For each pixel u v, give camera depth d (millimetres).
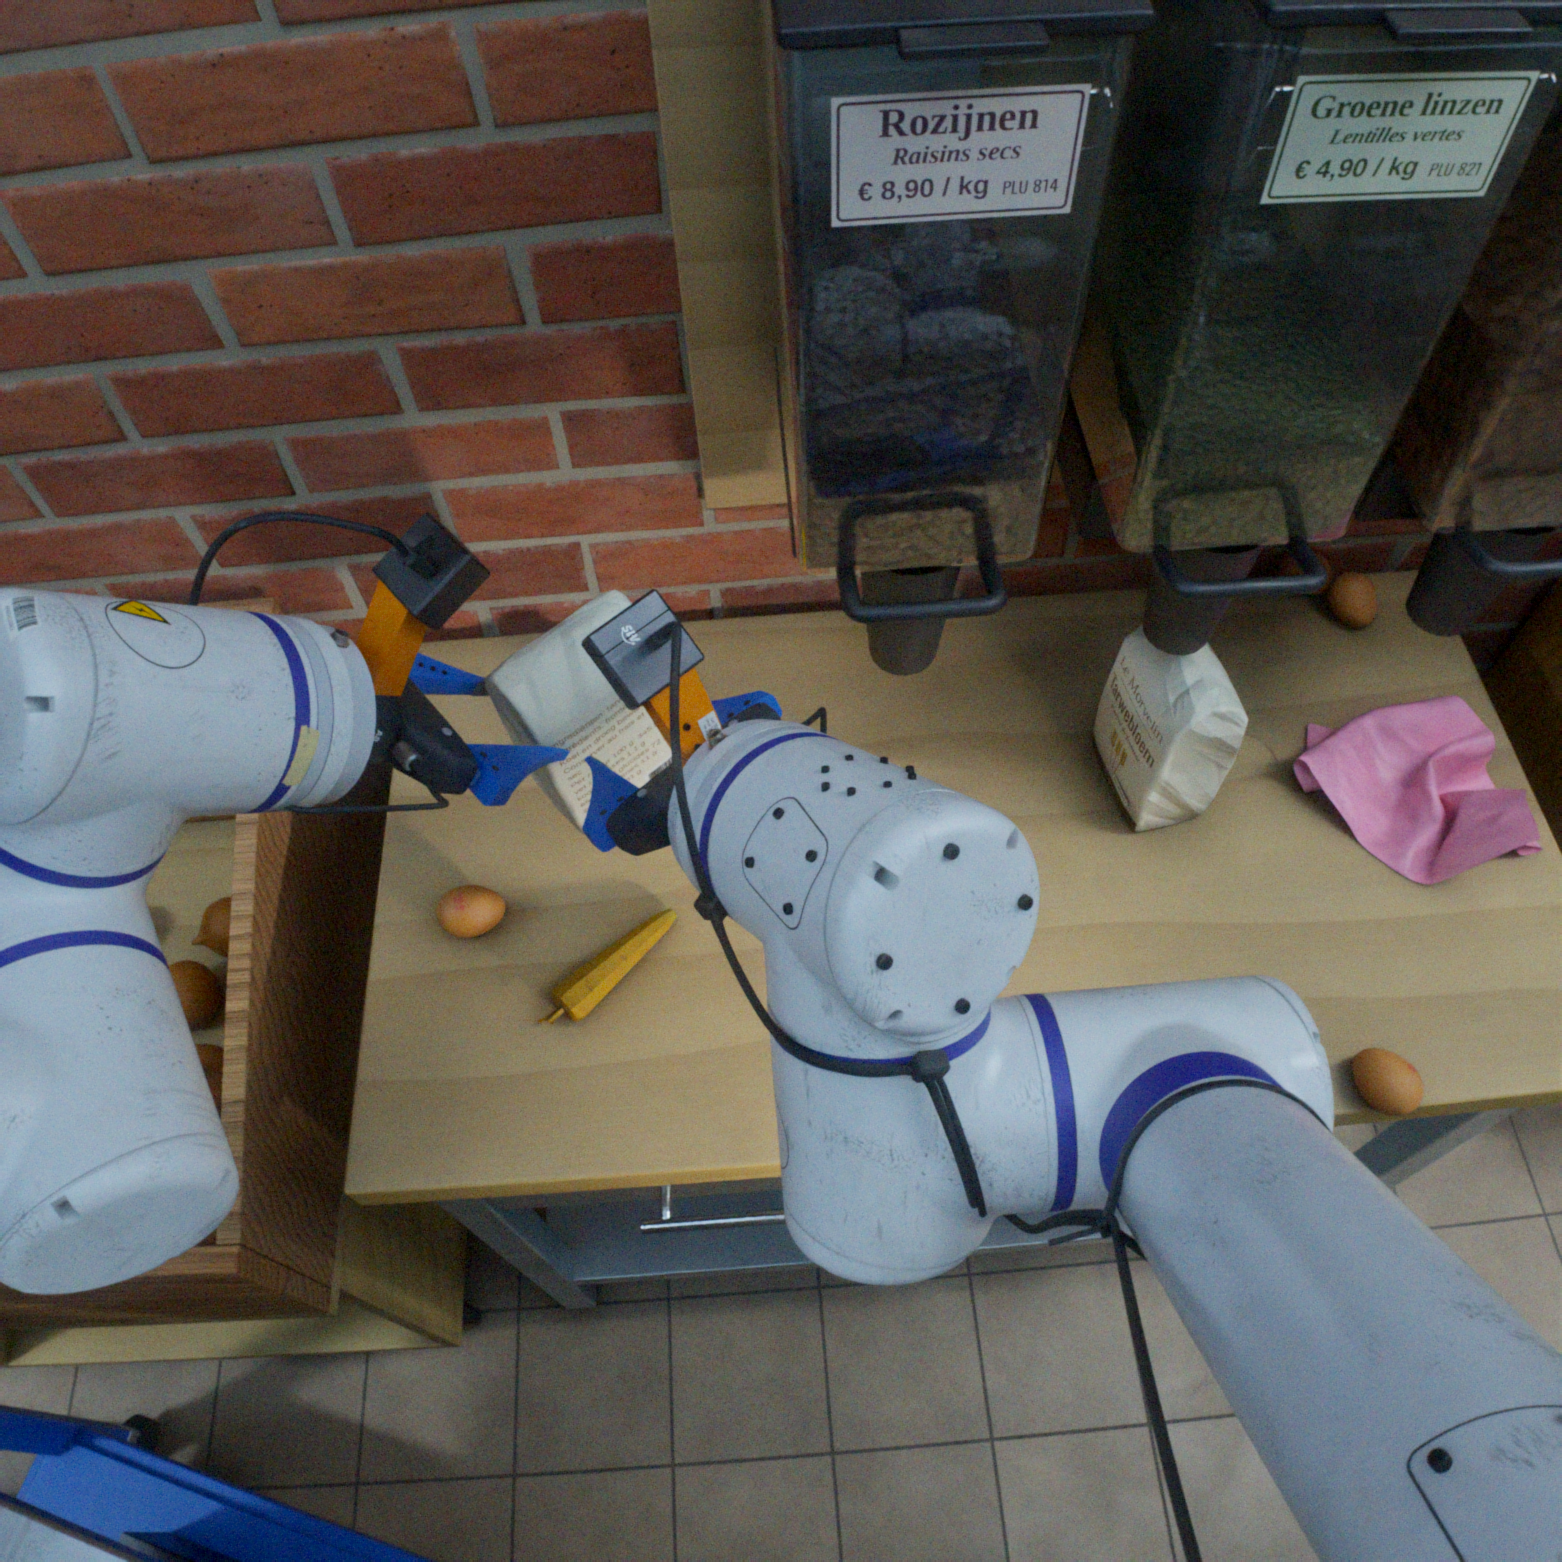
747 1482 1445
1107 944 951
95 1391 1517
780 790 512
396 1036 929
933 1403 1486
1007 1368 1505
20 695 459
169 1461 1292
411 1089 906
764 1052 913
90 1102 467
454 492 1007
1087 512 809
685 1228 954
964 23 462
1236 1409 355
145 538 1023
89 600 496
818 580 1137
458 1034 928
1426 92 497
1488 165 527
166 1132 476
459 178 773
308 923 1097
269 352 877
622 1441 1474
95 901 532
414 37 694
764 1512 1427
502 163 767
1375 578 1144
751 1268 1395
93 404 898
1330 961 936
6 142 722
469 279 836
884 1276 529
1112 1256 1573
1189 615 808
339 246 809
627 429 965
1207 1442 1449
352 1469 1464
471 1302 1569
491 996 944
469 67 714
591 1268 1399
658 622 573
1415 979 925
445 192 780
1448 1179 1607
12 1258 448
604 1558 1405
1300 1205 373
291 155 751
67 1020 486
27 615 464
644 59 716
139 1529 1242
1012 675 1095
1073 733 1059
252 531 1025
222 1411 1502
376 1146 883
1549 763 1213
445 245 816
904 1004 466
